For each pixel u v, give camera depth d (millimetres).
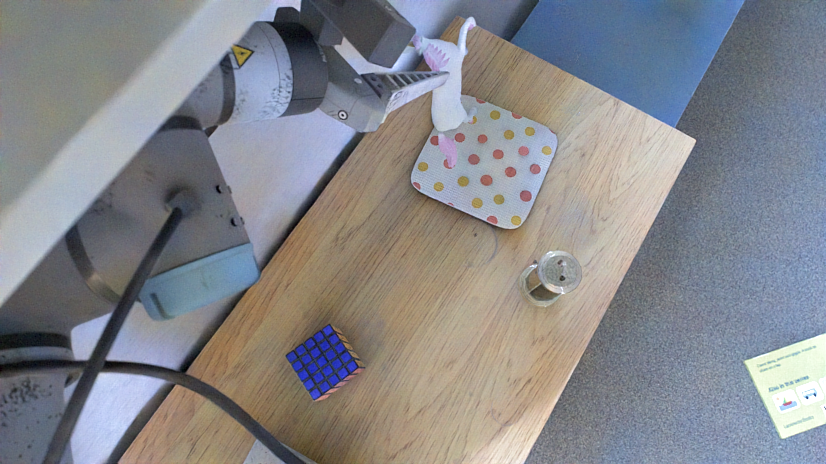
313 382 551
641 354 1369
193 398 610
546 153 686
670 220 1487
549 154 686
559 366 616
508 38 1281
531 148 689
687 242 1465
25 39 125
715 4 1157
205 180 245
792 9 1717
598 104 728
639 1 1162
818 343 1364
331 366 557
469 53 758
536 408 601
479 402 604
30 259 123
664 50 1120
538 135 695
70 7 128
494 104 731
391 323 635
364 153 709
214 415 604
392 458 586
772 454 1287
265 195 587
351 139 726
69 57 123
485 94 736
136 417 607
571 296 642
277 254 665
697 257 1451
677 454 1291
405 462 585
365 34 282
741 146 1559
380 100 338
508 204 664
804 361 1350
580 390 1343
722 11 1150
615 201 682
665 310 1405
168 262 229
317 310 641
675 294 1419
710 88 1624
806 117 1587
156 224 228
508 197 667
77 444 521
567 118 722
